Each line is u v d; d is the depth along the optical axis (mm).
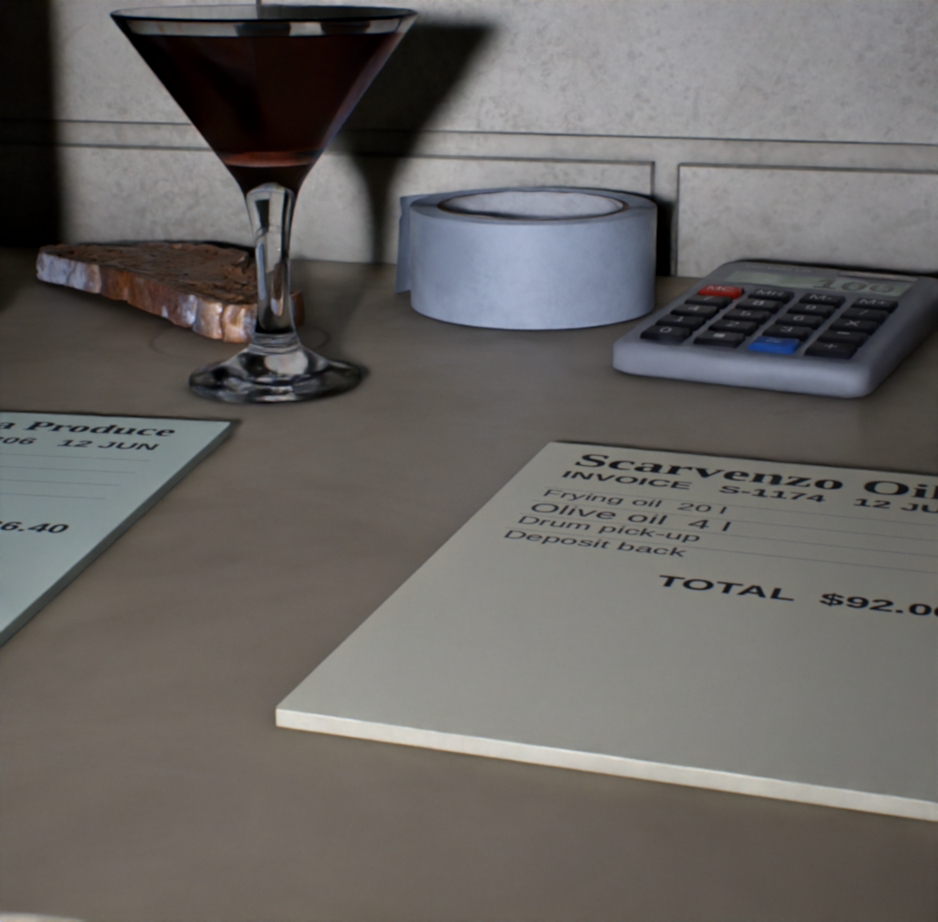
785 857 329
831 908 312
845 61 835
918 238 845
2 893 316
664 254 877
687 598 443
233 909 311
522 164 878
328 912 310
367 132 895
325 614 443
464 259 752
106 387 658
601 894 316
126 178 924
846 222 851
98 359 700
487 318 753
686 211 866
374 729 374
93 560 479
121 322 764
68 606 448
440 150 889
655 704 383
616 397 646
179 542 494
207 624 437
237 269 802
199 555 484
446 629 423
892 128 837
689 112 855
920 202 841
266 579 467
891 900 314
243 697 396
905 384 666
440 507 524
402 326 758
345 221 904
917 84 830
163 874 322
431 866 325
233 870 324
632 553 474
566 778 359
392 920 308
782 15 836
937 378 675
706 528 494
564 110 868
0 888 317
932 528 495
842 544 482
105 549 487
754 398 646
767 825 340
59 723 383
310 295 820
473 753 369
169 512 519
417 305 783
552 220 752
